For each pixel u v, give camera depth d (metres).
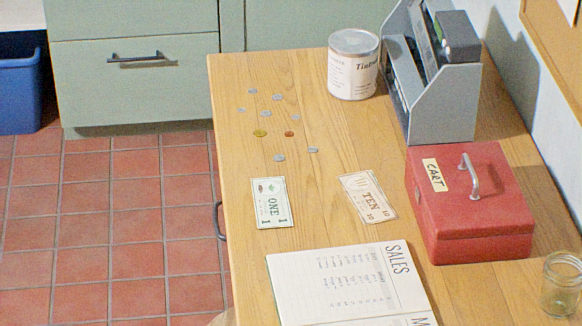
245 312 1.916
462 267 2.002
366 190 2.177
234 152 2.284
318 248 2.046
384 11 3.378
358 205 2.141
